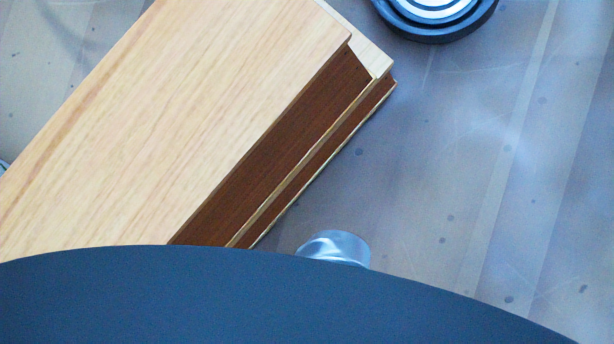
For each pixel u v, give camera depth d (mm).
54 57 433
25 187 282
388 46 405
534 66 393
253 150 277
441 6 390
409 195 399
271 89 270
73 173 280
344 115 346
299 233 407
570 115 389
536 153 391
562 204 387
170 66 276
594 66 388
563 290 385
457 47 399
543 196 389
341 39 267
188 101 274
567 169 388
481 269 392
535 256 388
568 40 391
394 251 399
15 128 434
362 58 348
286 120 283
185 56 275
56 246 279
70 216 279
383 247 400
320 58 268
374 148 403
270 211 371
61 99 431
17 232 282
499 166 393
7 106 436
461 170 396
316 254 78
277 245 408
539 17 394
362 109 369
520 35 395
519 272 389
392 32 405
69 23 432
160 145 275
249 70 272
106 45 428
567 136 389
